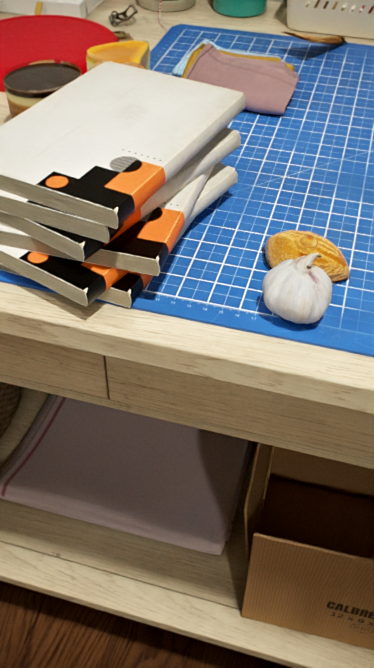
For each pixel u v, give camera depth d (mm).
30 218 479
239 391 537
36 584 953
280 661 889
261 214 596
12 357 595
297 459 1028
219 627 911
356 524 1019
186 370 490
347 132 712
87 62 760
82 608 1078
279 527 1014
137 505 986
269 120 730
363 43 907
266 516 1027
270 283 475
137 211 498
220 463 1059
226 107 550
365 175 647
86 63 794
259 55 843
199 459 1074
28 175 468
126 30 933
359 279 530
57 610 1075
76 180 464
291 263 474
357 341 478
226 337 484
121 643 1039
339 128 718
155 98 561
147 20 963
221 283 524
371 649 890
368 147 688
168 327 491
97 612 1074
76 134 513
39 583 954
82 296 474
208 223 584
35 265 490
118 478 1033
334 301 510
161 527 956
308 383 463
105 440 1103
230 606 934
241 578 962
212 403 556
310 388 466
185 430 1123
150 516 970
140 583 955
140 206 466
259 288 520
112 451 1084
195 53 793
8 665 1013
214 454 1077
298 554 730
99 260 488
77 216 458
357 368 462
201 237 569
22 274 505
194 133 516
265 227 581
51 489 997
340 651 890
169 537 948
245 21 965
